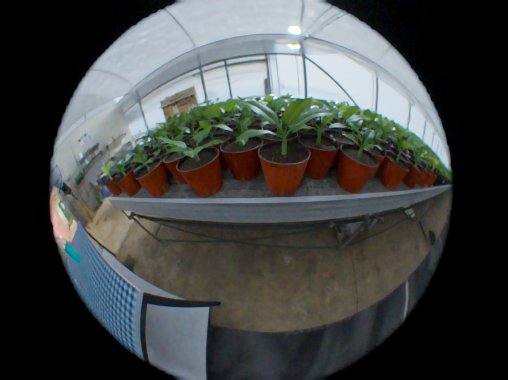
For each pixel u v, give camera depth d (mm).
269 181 462
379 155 398
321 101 498
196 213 538
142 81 1816
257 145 522
